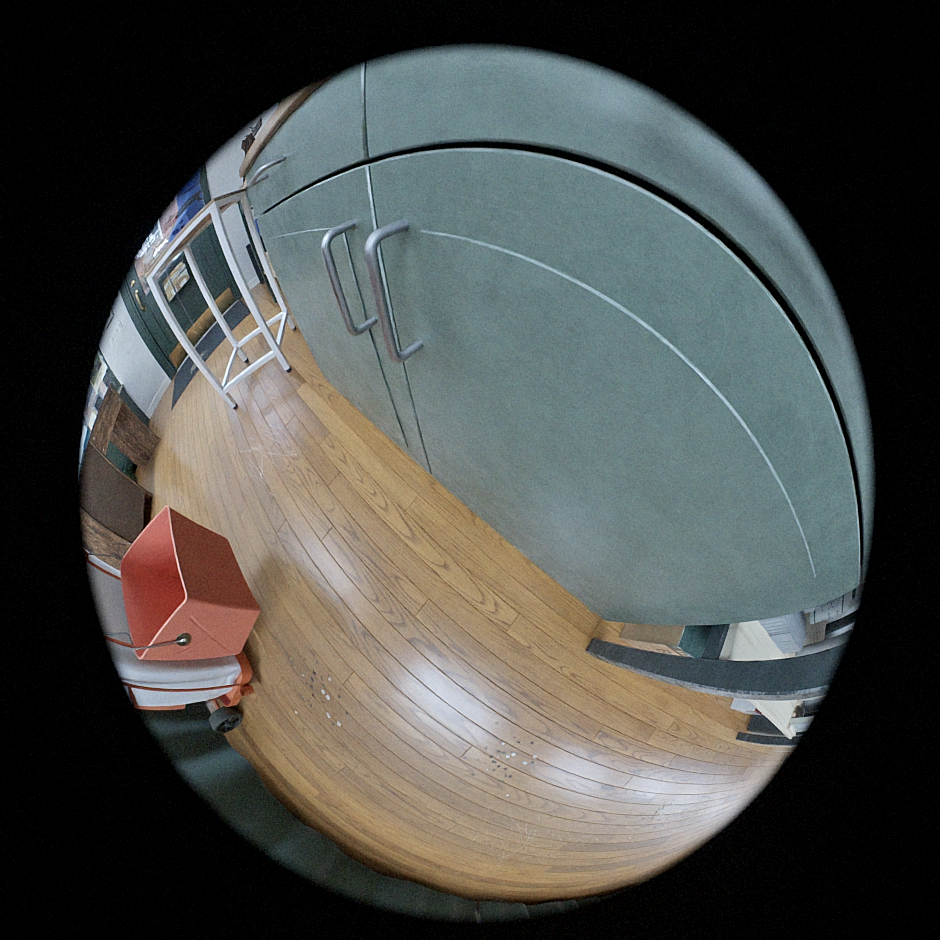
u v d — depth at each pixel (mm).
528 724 466
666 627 397
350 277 211
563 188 63
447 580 600
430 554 621
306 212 147
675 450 124
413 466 704
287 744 356
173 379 952
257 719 363
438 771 401
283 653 481
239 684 333
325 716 430
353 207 126
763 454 71
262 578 552
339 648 514
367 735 427
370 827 260
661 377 103
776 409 54
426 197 100
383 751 412
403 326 233
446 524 650
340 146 63
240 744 279
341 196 117
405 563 609
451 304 167
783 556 75
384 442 729
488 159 64
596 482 204
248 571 552
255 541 589
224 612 291
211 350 996
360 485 677
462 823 314
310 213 147
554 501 279
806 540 52
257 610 398
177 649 148
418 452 527
